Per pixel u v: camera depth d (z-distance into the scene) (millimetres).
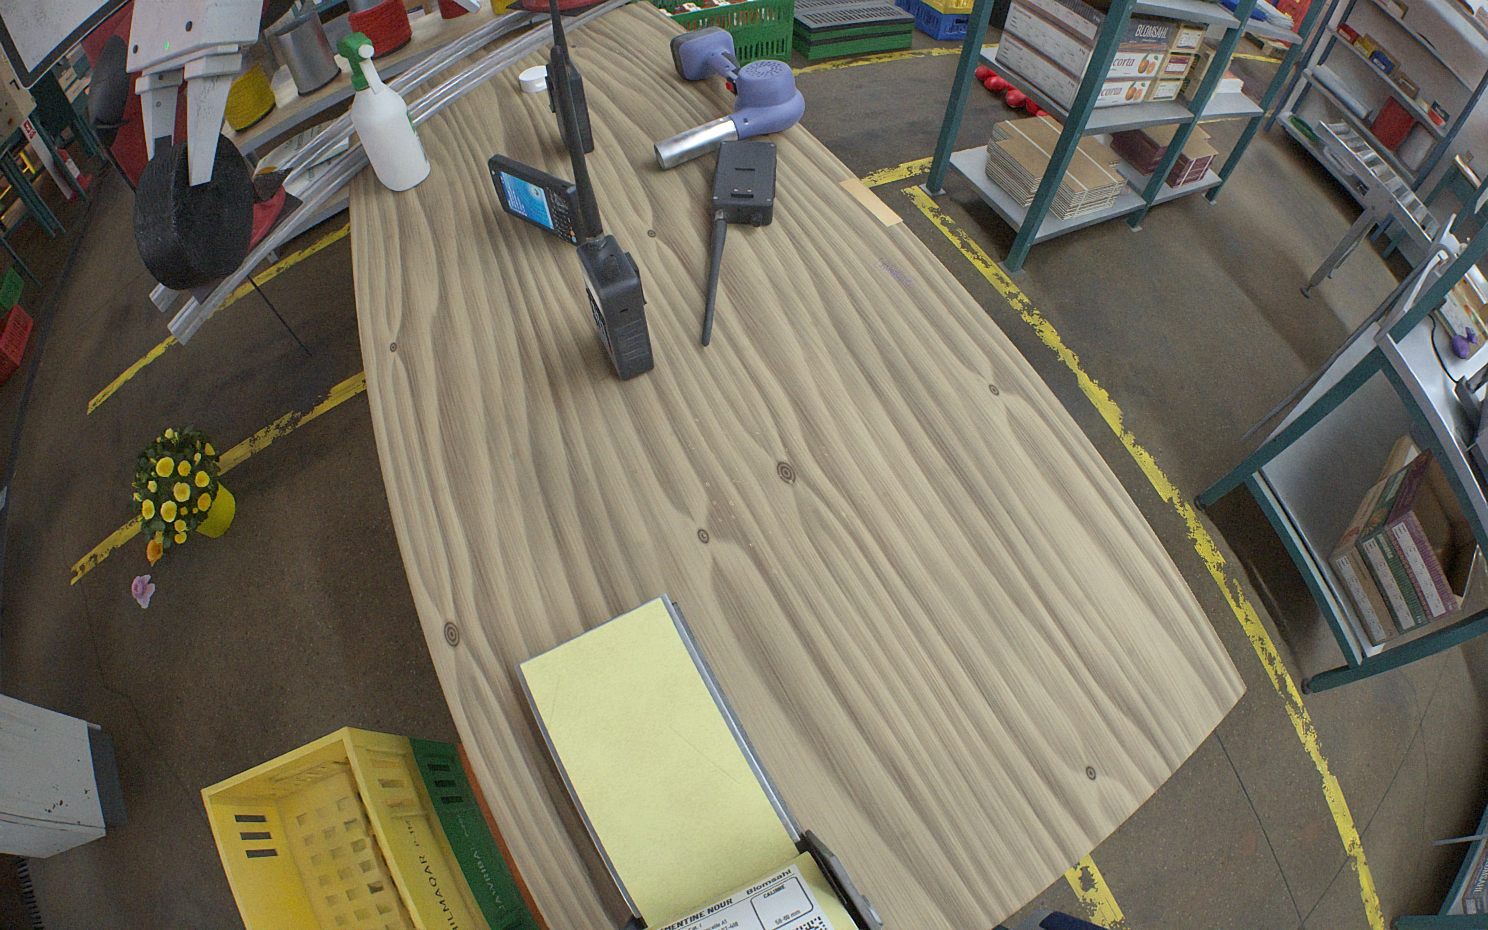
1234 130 2561
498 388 531
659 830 345
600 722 375
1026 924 527
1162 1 989
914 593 459
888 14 2350
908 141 2084
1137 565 472
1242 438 1513
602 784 357
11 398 1523
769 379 542
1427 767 1018
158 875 842
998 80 2273
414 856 562
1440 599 770
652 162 682
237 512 1345
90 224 2151
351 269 1751
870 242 625
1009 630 447
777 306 580
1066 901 1010
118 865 811
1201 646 438
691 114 733
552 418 519
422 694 1183
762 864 337
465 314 571
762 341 560
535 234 623
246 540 1311
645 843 341
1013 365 560
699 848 341
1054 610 454
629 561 465
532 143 706
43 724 709
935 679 430
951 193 1948
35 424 1454
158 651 1137
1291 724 1154
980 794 391
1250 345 1734
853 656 437
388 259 611
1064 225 1711
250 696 1128
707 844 342
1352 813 1007
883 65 2381
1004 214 1726
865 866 369
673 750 369
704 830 346
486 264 602
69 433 1439
